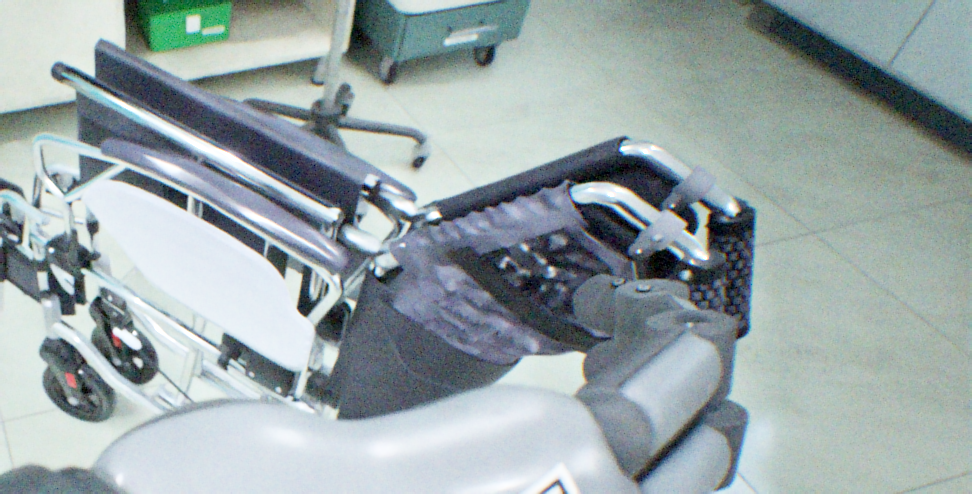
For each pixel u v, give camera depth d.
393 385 0.973
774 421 1.509
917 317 1.660
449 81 2.279
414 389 0.961
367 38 2.444
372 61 2.360
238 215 0.922
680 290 0.204
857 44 2.097
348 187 0.930
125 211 1.054
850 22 2.101
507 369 0.887
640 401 0.159
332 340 1.149
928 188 1.915
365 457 0.146
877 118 2.099
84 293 1.403
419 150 1.959
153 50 2.193
